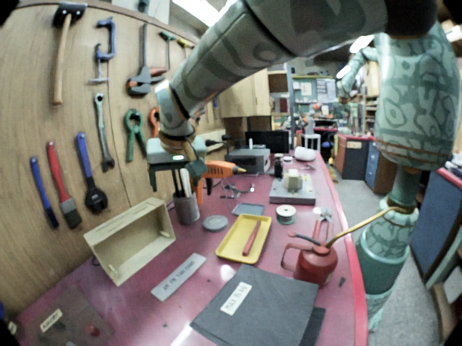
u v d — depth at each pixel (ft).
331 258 0.680
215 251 1.127
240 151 2.881
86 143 0.969
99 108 1.007
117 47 1.009
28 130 0.482
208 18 3.855
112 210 1.225
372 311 1.115
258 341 0.371
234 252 1.094
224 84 0.476
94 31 0.723
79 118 0.875
